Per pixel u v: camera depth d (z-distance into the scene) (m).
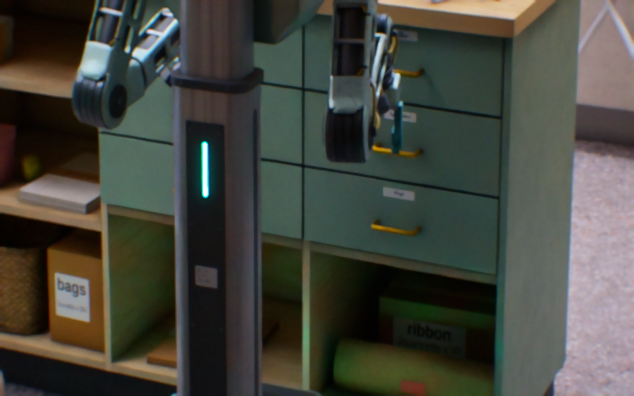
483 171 3.880
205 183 3.390
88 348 4.496
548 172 4.161
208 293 3.444
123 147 4.247
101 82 3.472
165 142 4.209
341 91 3.311
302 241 4.126
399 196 3.976
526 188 4.001
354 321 4.442
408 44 3.885
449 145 3.899
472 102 3.855
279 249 4.750
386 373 4.203
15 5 4.893
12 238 4.752
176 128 3.393
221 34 3.324
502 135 3.843
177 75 3.368
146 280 4.555
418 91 3.901
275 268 4.768
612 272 5.268
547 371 4.339
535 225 4.103
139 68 3.566
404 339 4.368
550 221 4.222
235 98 3.332
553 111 4.146
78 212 4.399
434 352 4.347
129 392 4.464
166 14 3.699
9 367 4.600
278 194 4.103
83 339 4.496
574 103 4.315
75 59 4.517
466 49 3.833
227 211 3.389
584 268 5.294
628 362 4.731
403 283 4.435
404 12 3.839
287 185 4.088
